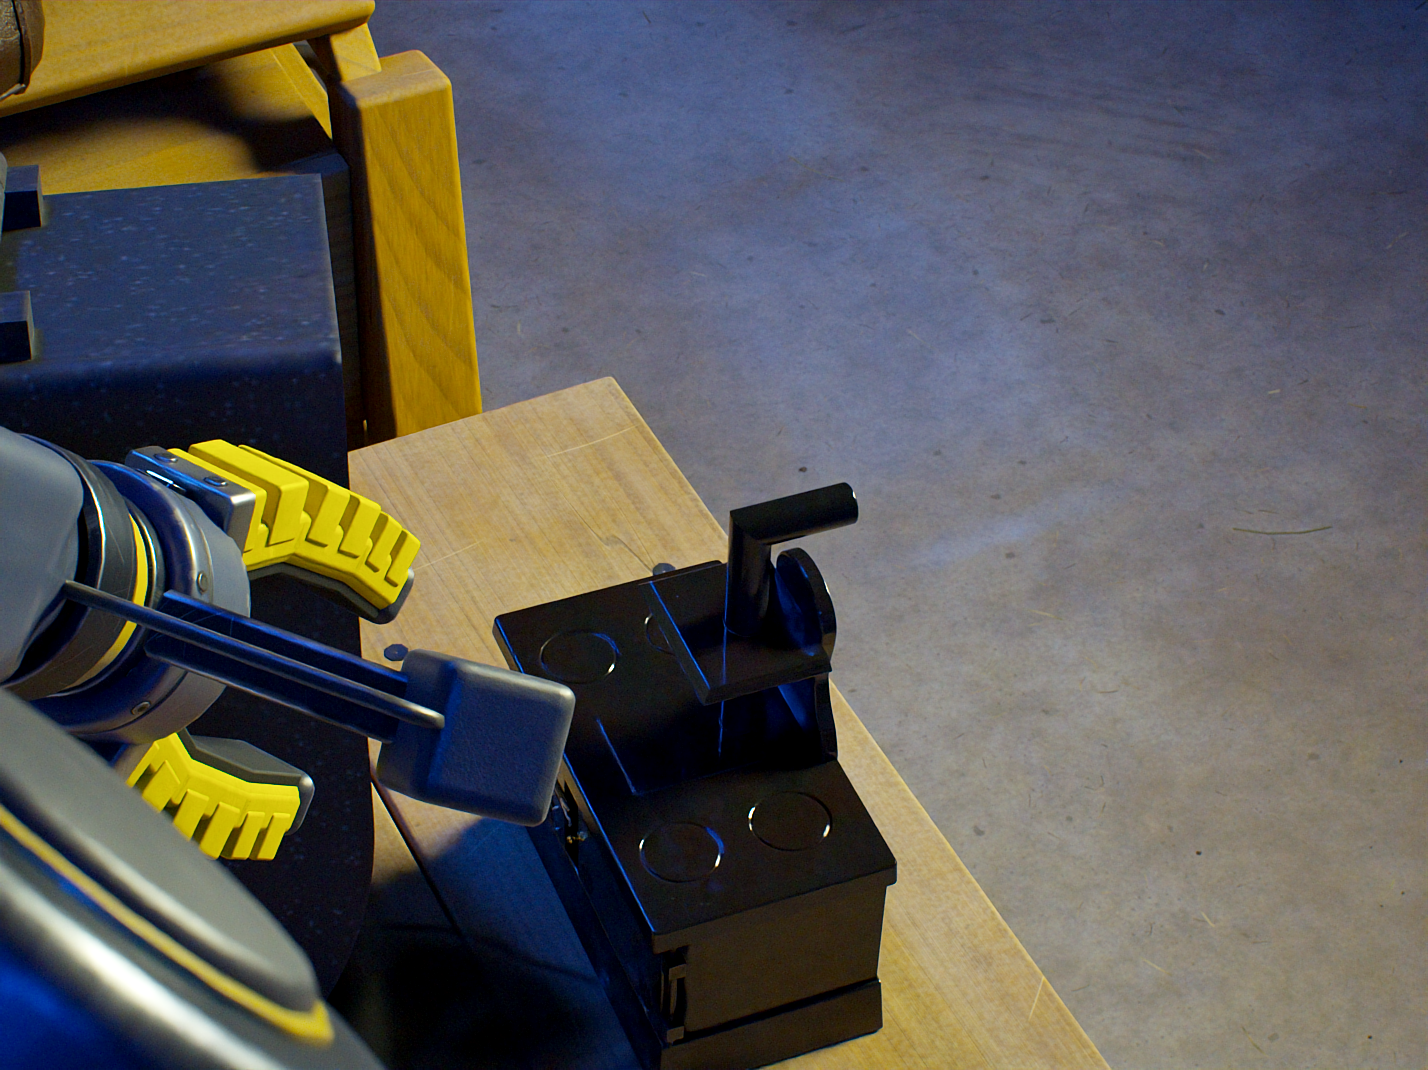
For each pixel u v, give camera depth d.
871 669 2.054
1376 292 2.372
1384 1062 1.820
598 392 1.018
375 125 1.132
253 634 0.513
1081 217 2.429
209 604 0.516
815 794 0.792
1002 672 2.055
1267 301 2.359
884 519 2.162
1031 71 2.578
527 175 2.447
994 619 2.092
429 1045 0.817
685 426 2.229
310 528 0.598
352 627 0.732
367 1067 0.171
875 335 2.312
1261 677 2.058
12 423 0.689
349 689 0.487
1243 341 2.321
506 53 2.573
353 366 1.211
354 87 1.134
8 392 0.685
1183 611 2.103
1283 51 2.616
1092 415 2.252
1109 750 2.005
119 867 0.152
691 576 0.795
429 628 0.935
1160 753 2.004
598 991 0.834
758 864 0.774
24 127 1.162
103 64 1.094
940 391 2.266
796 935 0.793
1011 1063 0.820
